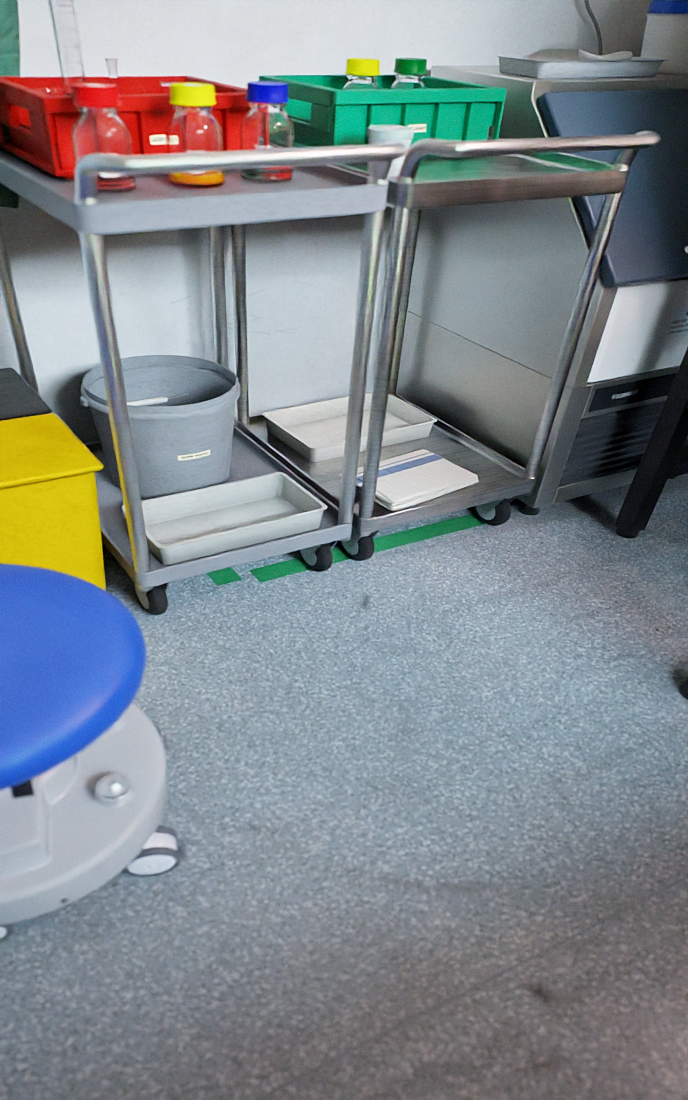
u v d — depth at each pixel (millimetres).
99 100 1034
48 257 1552
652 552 1785
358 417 1383
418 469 1723
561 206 1467
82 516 1323
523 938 1054
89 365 1732
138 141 1176
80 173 937
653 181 1488
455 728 1343
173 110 1169
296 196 1074
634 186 1470
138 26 1369
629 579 1701
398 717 1357
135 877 1105
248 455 1800
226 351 1745
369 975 1007
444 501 1632
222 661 1452
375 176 1113
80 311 1648
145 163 910
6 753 790
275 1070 916
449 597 1628
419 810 1209
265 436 1877
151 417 1468
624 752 1316
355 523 1593
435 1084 910
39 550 1334
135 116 1152
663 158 1503
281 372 1961
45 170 1218
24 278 1558
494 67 1614
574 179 1253
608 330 1541
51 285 1589
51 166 1172
